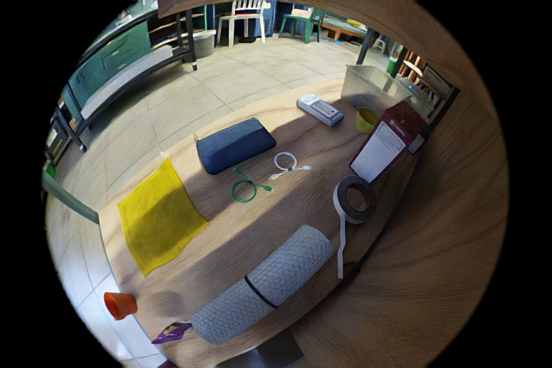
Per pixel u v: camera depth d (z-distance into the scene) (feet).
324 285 1.072
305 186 1.413
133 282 0.866
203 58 3.805
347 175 1.503
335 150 1.620
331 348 0.476
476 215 0.274
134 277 0.891
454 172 0.674
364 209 1.360
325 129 1.742
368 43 1.804
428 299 0.295
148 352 0.741
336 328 0.634
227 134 1.491
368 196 1.353
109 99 1.914
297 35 6.075
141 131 2.287
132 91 3.074
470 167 0.456
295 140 1.624
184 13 2.828
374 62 5.659
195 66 3.173
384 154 1.107
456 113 0.972
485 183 0.258
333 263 1.151
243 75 3.164
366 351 0.310
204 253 1.106
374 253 1.185
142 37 1.934
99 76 1.651
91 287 0.888
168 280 0.961
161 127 2.335
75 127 2.027
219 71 3.266
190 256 1.080
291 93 2.005
